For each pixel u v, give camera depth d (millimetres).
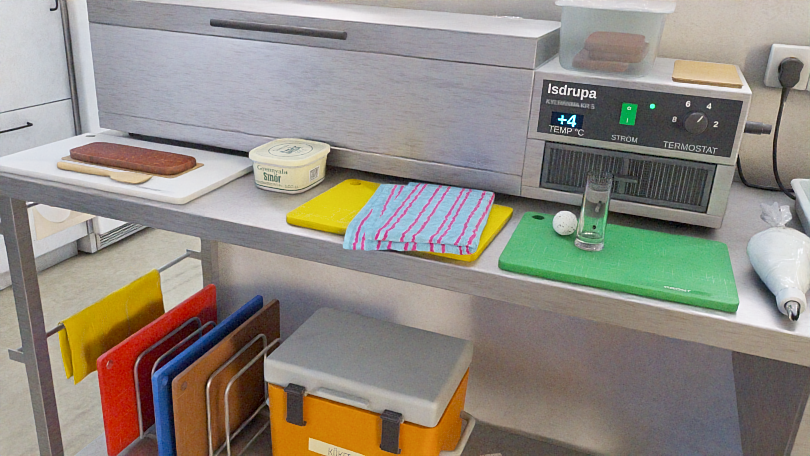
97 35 1392
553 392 1704
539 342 1673
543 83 1117
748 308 876
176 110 1384
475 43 1134
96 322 1601
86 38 2725
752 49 1318
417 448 1272
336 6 1456
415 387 1273
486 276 939
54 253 2933
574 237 1036
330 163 1301
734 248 1062
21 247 1286
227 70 1313
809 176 1354
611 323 898
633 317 885
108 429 1505
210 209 1098
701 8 1325
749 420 1169
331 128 1276
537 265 934
